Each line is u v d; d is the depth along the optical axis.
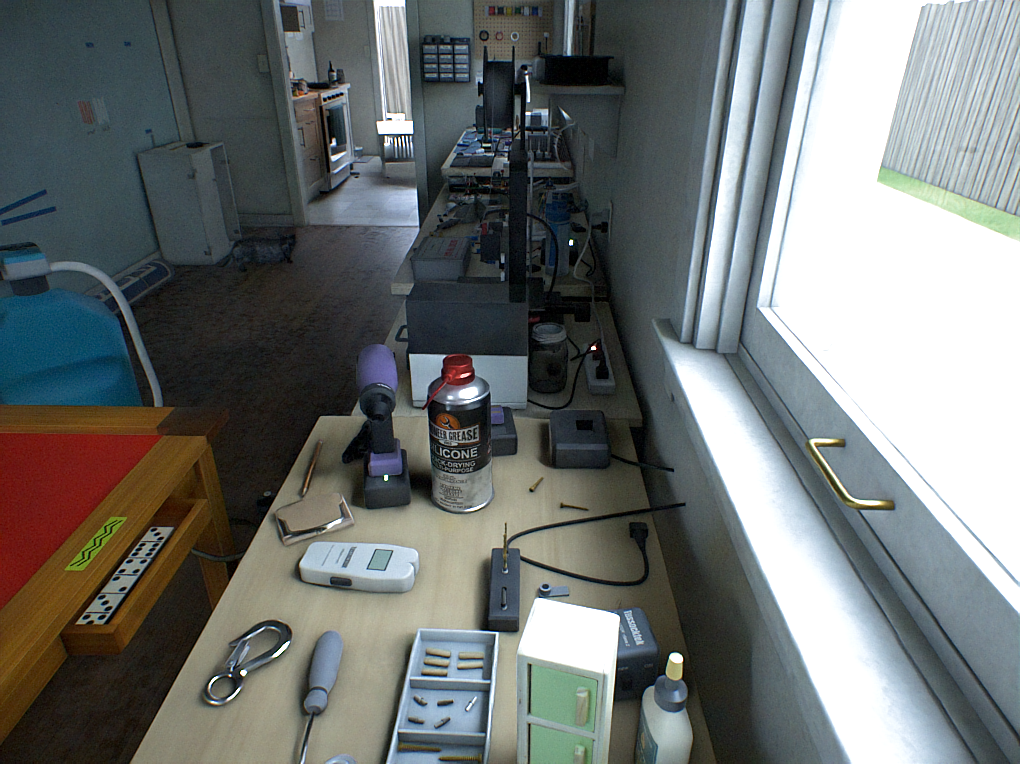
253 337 3.543
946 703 0.485
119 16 4.167
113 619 0.979
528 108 5.110
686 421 1.010
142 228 4.414
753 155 0.881
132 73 4.300
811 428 0.754
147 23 4.468
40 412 1.347
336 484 1.119
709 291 0.979
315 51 8.167
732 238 0.943
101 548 0.996
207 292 4.146
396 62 10.147
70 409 1.358
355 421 1.301
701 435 0.810
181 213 4.472
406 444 1.229
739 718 0.800
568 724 0.585
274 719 0.739
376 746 0.712
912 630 0.543
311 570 0.906
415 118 5.141
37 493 1.144
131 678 1.683
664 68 1.282
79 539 1.013
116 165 4.136
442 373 0.983
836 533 0.647
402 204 6.296
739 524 0.665
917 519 0.553
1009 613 0.451
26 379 2.173
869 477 0.629
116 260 4.140
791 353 0.812
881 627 0.546
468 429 0.988
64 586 0.929
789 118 0.831
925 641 0.534
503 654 0.816
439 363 1.373
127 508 1.078
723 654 0.863
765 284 0.921
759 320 0.924
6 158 3.279
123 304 2.263
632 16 1.685
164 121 4.673
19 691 0.888
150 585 1.050
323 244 5.098
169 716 0.743
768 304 0.934
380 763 0.695
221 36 4.934
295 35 7.511
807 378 0.766
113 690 1.654
